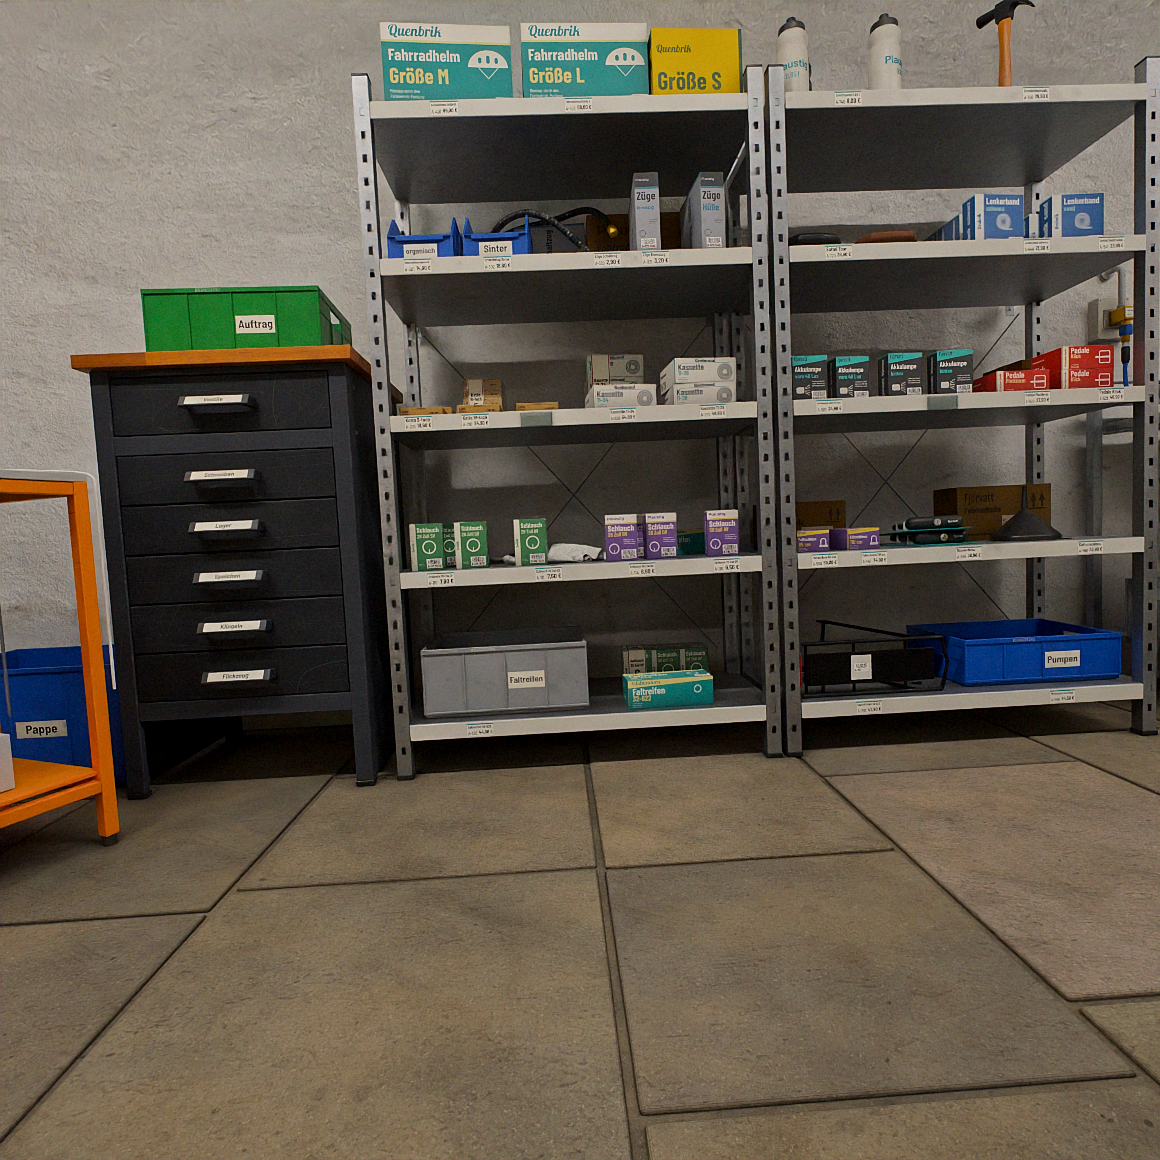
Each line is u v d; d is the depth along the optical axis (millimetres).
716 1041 756
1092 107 1633
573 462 2142
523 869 1169
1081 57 1970
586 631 2176
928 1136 627
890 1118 647
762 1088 690
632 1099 691
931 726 1854
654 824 1319
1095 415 2131
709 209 1614
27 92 1872
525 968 899
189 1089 724
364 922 1027
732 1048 744
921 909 991
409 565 2137
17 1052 789
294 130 1951
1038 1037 739
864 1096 679
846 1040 748
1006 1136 623
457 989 864
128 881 1188
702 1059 731
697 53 1576
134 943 999
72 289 2047
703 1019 790
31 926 1059
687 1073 713
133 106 1909
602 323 2118
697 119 1607
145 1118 689
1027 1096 664
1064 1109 648
